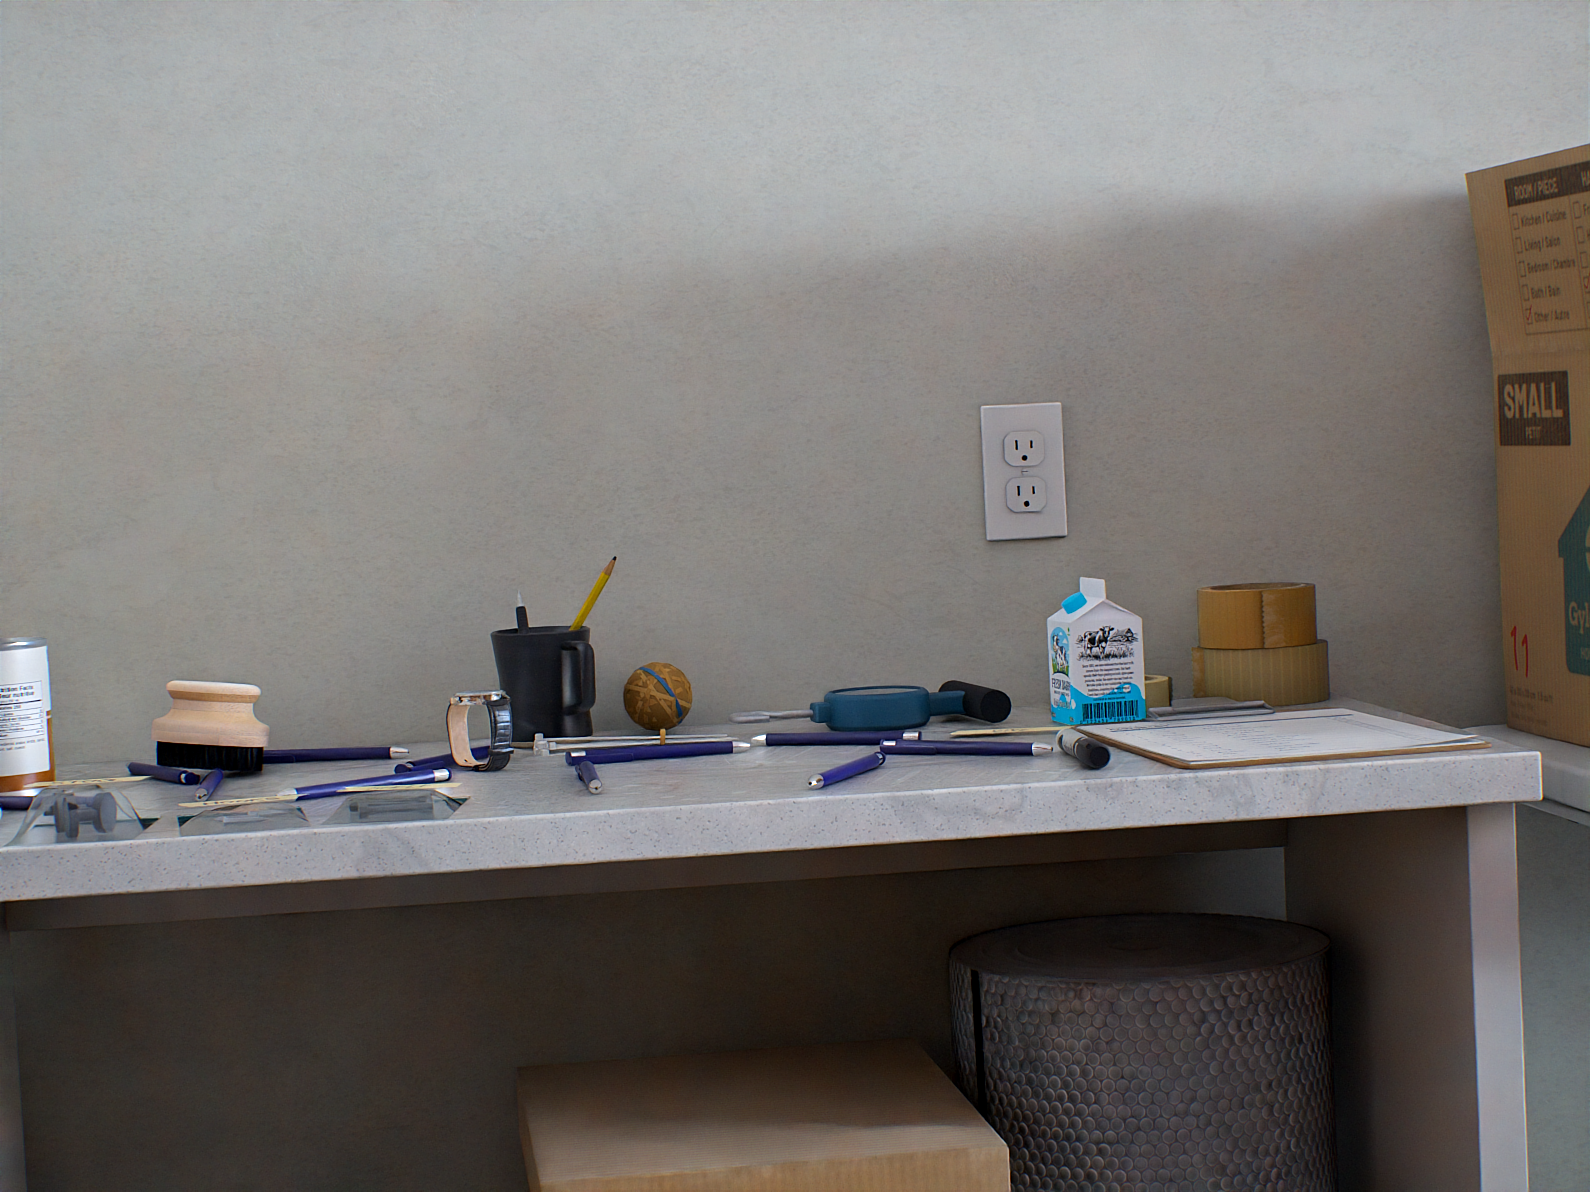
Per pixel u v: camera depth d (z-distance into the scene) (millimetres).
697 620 2602
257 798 2121
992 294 2616
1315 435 2654
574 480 2584
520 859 2045
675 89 2576
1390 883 2336
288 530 2560
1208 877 2665
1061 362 2626
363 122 2549
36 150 2520
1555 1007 2707
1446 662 2679
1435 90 2650
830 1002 2633
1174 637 2650
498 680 2586
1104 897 2655
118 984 2564
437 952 2593
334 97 2545
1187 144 2628
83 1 2518
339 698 2572
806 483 2607
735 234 2588
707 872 2565
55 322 2529
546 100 2565
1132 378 2633
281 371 2552
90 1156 2569
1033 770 2157
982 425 2616
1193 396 2640
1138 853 2605
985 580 2629
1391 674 2674
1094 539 2637
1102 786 2087
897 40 2595
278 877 2028
